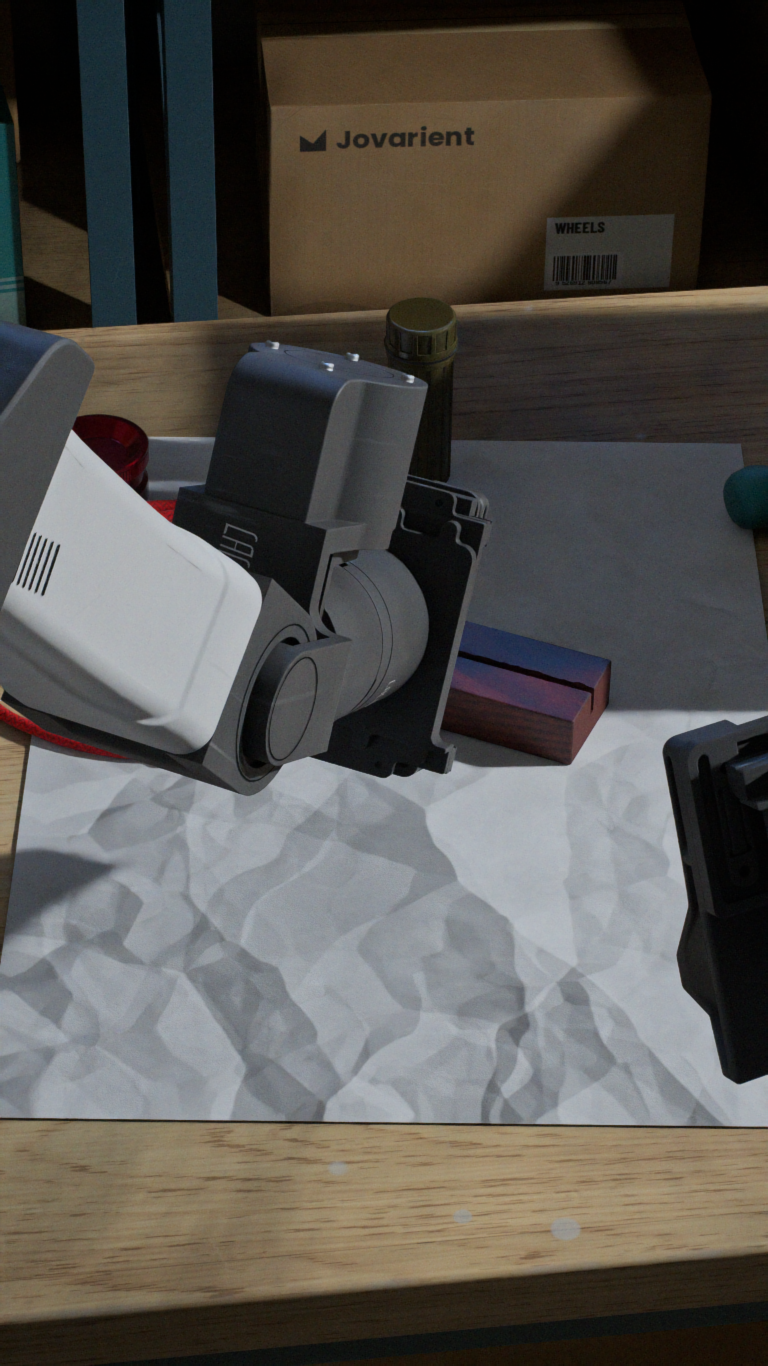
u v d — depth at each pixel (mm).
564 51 2790
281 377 1024
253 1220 1149
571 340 1580
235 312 2845
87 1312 1118
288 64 2769
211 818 1310
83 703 929
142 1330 1125
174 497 1476
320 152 2742
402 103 2721
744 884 927
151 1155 1172
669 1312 1203
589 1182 1164
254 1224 1147
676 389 1549
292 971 1243
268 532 1027
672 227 2810
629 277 2838
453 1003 1231
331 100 2723
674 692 1374
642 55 2786
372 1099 1192
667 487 1486
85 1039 1214
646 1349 1598
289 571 1025
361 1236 1144
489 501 1476
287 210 2773
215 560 946
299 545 1023
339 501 1040
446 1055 1210
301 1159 1171
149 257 3161
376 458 1042
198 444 1508
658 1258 1138
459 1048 1213
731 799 921
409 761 1153
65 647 881
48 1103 1189
